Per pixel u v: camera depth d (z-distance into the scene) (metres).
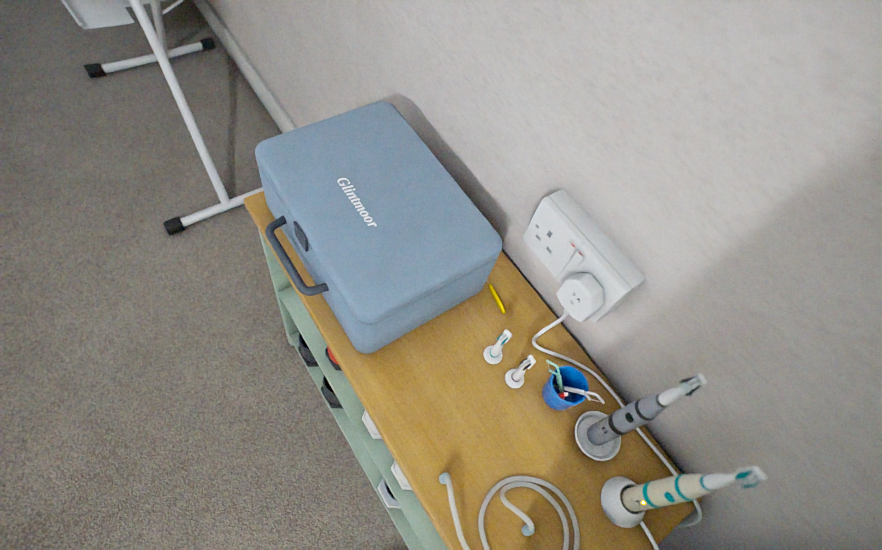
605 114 0.512
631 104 0.481
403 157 0.686
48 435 1.059
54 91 1.528
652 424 0.664
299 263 0.716
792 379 0.461
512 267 0.765
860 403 0.426
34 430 1.061
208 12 1.719
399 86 0.848
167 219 1.359
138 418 1.095
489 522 0.580
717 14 0.381
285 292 0.984
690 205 0.474
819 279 0.403
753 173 0.409
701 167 0.447
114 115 1.515
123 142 1.469
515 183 0.691
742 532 0.609
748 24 0.368
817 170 0.371
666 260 0.527
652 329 0.589
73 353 1.146
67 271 1.243
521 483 0.599
